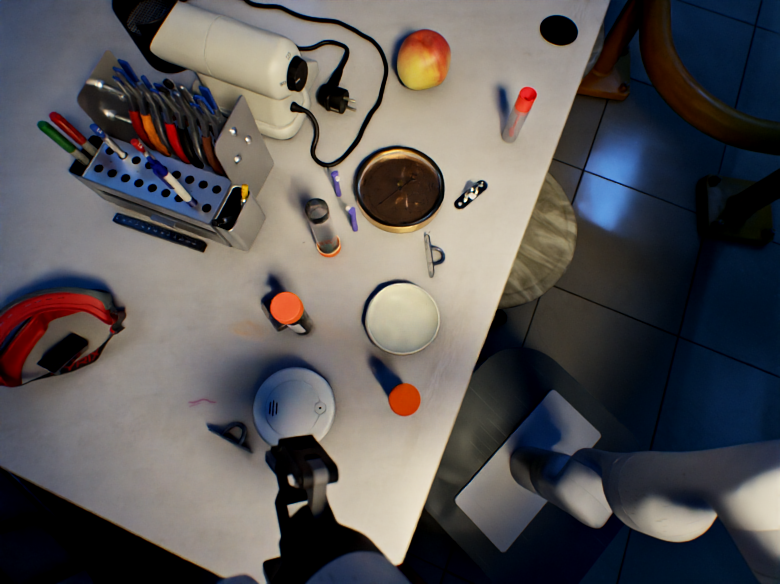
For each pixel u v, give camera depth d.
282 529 0.281
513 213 0.631
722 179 1.481
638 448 0.989
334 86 0.644
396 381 0.564
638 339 1.363
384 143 0.658
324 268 0.603
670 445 1.280
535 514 0.939
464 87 0.688
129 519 0.515
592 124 1.568
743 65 1.652
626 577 1.186
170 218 0.574
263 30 0.545
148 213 0.593
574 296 1.396
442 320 0.587
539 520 0.946
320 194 0.633
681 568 1.195
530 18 0.727
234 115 0.500
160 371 0.562
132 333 0.574
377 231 0.620
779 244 1.460
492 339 1.353
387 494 0.528
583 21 0.727
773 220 1.482
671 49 1.162
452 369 0.570
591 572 1.188
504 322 1.346
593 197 1.491
